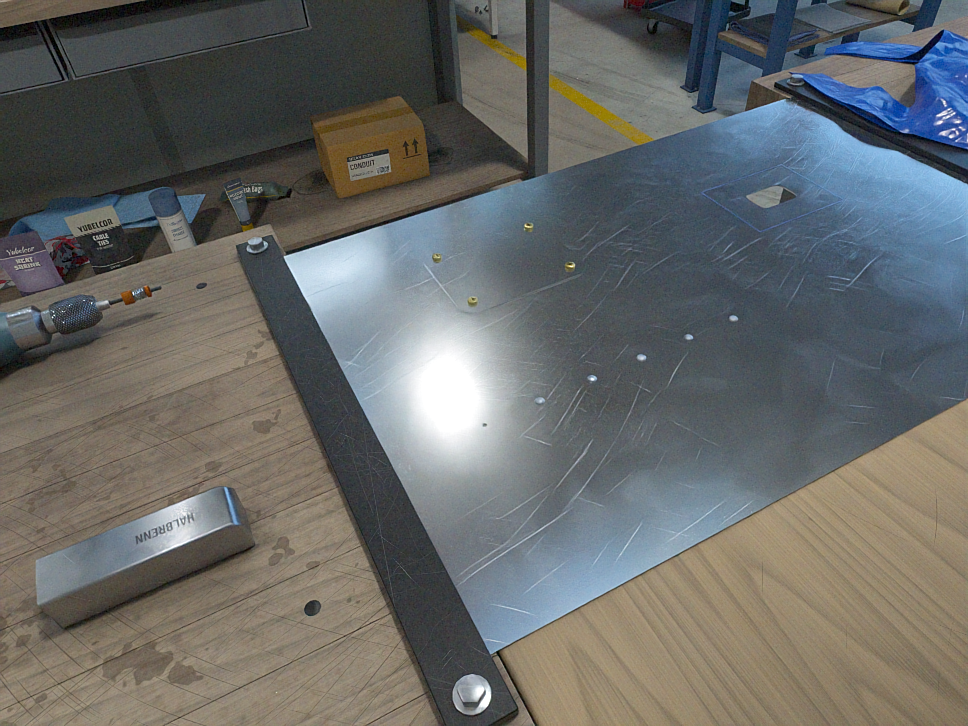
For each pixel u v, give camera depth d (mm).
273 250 581
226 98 2160
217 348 506
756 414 431
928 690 311
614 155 680
